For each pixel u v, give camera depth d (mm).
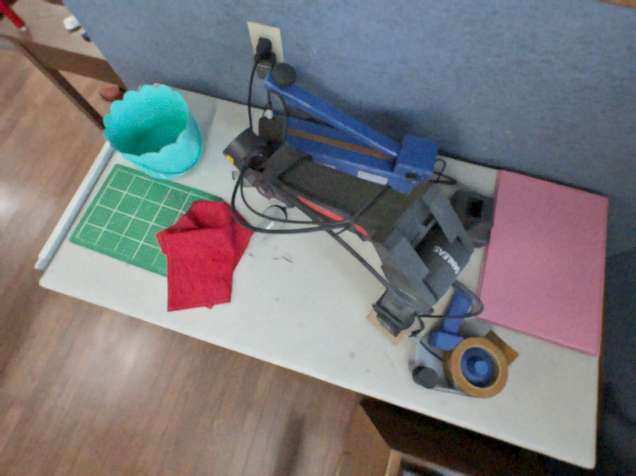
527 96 655
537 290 730
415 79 697
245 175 543
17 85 1849
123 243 777
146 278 753
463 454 881
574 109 650
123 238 781
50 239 768
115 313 1452
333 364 694
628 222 931
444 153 892
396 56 660
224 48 778
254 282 750
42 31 1019
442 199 331
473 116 743
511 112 702
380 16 594
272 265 762
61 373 1375
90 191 831
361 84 754
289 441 1294
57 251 776
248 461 1273
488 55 601
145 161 739
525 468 974
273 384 1359
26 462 1275
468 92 688
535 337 707
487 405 669
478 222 664
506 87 650
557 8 500
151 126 866
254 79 846
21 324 1438
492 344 657
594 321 708
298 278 752
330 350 703
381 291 742
